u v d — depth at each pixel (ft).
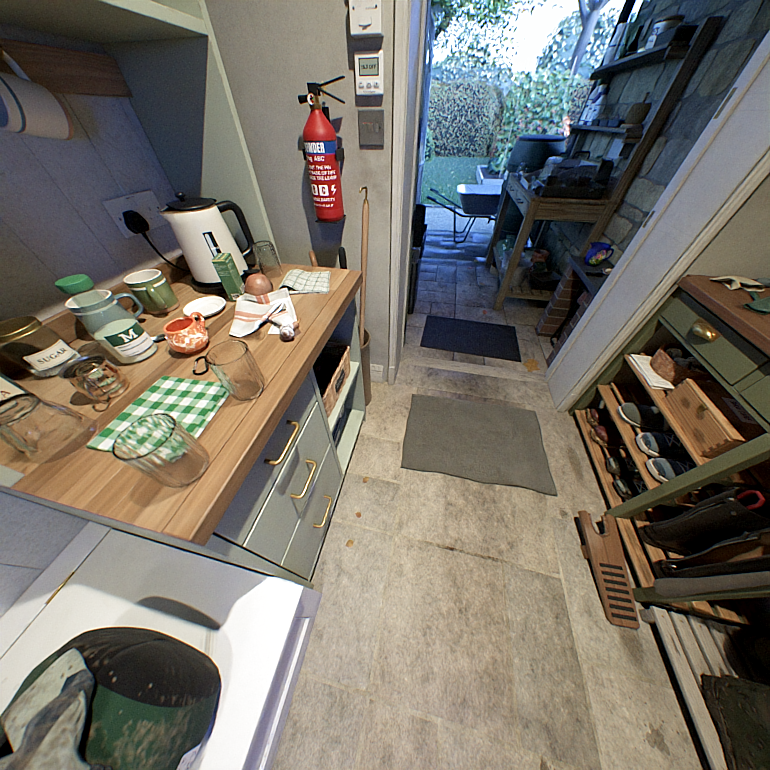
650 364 3.554
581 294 5.821
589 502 3.866
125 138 2.148
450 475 4.169
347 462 3.979
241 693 1.612
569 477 4.135
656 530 3.155
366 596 3.123
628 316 3.580
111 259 2.178
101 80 1.913
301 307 2.321
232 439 1.371
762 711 2.038
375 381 5.614
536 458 4.327
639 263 3.529
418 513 3.772
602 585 3.073
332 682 2.650
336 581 3.225
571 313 6.036
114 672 1.199
